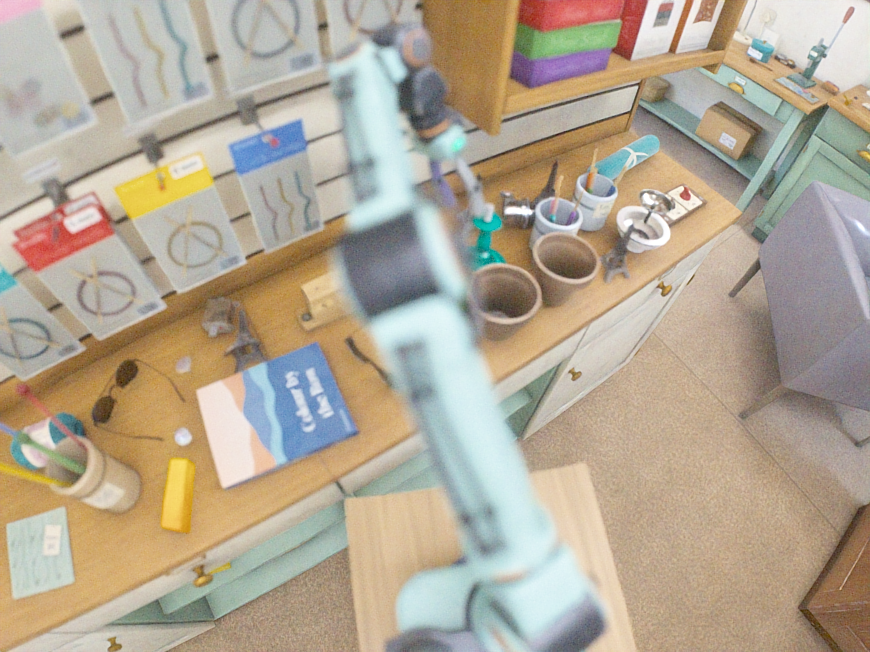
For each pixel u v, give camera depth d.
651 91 2.605
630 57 0.702
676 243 0.901
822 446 1.490
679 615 1.163
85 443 0.474
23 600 0.445
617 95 1.019
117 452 0.594
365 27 0.482
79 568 0.486
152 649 0.918
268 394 0.652
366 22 0.478
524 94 0.576
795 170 1.783
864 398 1.215
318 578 1.226
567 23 0.545
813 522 1.312
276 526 0.666
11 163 0.401
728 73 1.848
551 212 0.820
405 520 0.609
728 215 0.973
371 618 0.527
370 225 0.250
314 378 0.672
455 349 0.244
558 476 0.653
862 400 1.227
